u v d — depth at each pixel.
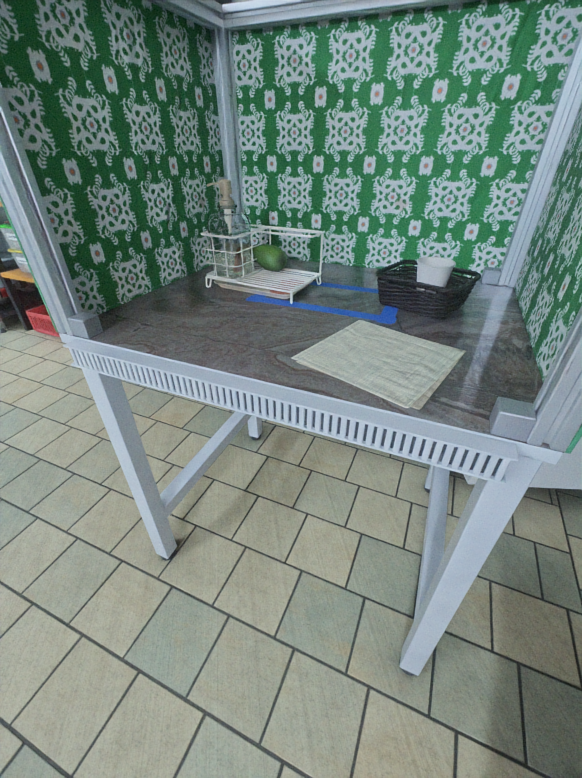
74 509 1.306
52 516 1.281
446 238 0.939
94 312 0.746
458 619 0.999
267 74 0.902
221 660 0.919
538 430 0.409
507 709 0.839
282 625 0.987
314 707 0.842
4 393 1.929
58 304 0.636
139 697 0.857
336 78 0.852
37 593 1.058
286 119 0.939
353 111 0.873
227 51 0.885
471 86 0.768
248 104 0.955
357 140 0.902
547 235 0.707
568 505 1.319
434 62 0.771
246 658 0.923
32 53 0.546
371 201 0.963
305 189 1.013
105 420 0.811
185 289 0.893
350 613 1.012
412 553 1.163
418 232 0.958
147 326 0.706
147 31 0.715
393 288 0.748
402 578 1.095
